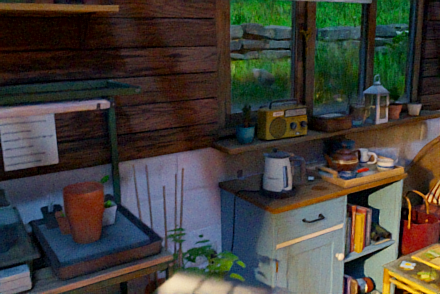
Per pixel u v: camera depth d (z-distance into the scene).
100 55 1.823
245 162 2.317
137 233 1.629
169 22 1.956
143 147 1.997
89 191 1.612
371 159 2.491
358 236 2.281
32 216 1.793
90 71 1.813
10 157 1.708
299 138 2.272
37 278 1.408
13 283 1.304
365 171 2.239
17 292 1.315
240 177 2.304
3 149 1.690
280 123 2.202
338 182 2.166
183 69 2.034
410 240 2.497
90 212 1.513
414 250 2.489
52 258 1.427
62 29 1.727
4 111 1.349
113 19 1.825
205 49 2.075
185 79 2.049
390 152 2.942
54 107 1.424
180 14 1.977
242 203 2.105
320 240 2.105
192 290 0.295
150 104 1.980
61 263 1.430
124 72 1.889
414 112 2.803
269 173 2.014
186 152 2.124
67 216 1.522
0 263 1.325
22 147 1.725
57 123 1.782
